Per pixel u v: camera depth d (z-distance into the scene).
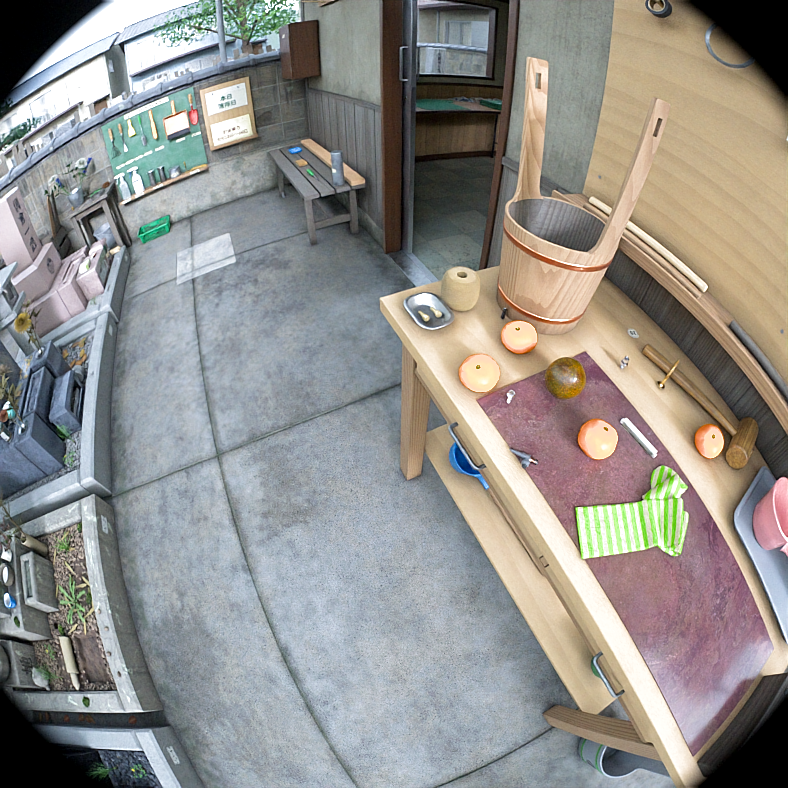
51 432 1.201
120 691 0.701
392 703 0.924
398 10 1.064
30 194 1.648
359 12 1.202
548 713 0.834
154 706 0.764
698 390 0.615
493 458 0.575
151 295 2.134
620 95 0.520
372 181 2.049
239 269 2.236
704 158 0.431
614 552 0.468
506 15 2.150
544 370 0.677
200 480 1.387
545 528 0.504
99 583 0.938
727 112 0.311
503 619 1.091
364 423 1.556
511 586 0.984
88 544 1.020
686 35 0.262
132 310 2.053
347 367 1.733
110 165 2.034
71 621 0.818
